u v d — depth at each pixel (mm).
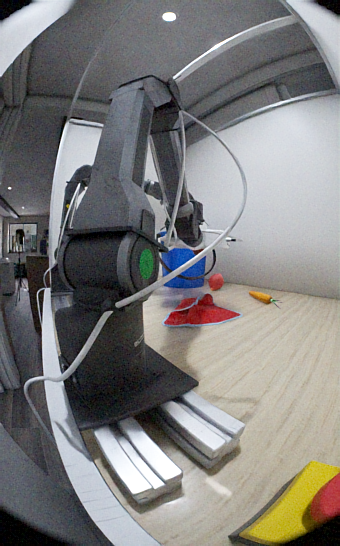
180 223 376
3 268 2996
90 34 346
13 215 4855
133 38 458
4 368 774
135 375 163
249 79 729
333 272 588
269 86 672
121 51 556
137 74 799
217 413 129
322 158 554
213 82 880
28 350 1354
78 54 487
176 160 304
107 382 144
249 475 75
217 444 94
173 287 895
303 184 657
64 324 127
